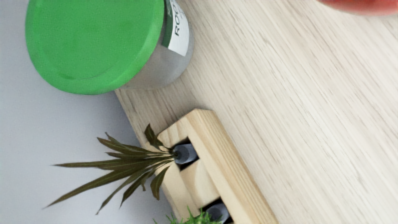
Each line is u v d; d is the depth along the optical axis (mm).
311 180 199
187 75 236
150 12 162
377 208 186
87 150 222
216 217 173
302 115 206
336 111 199
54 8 188
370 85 194
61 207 177
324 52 205
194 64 236
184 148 186
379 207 185
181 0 245
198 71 234
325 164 198
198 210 185
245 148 216
